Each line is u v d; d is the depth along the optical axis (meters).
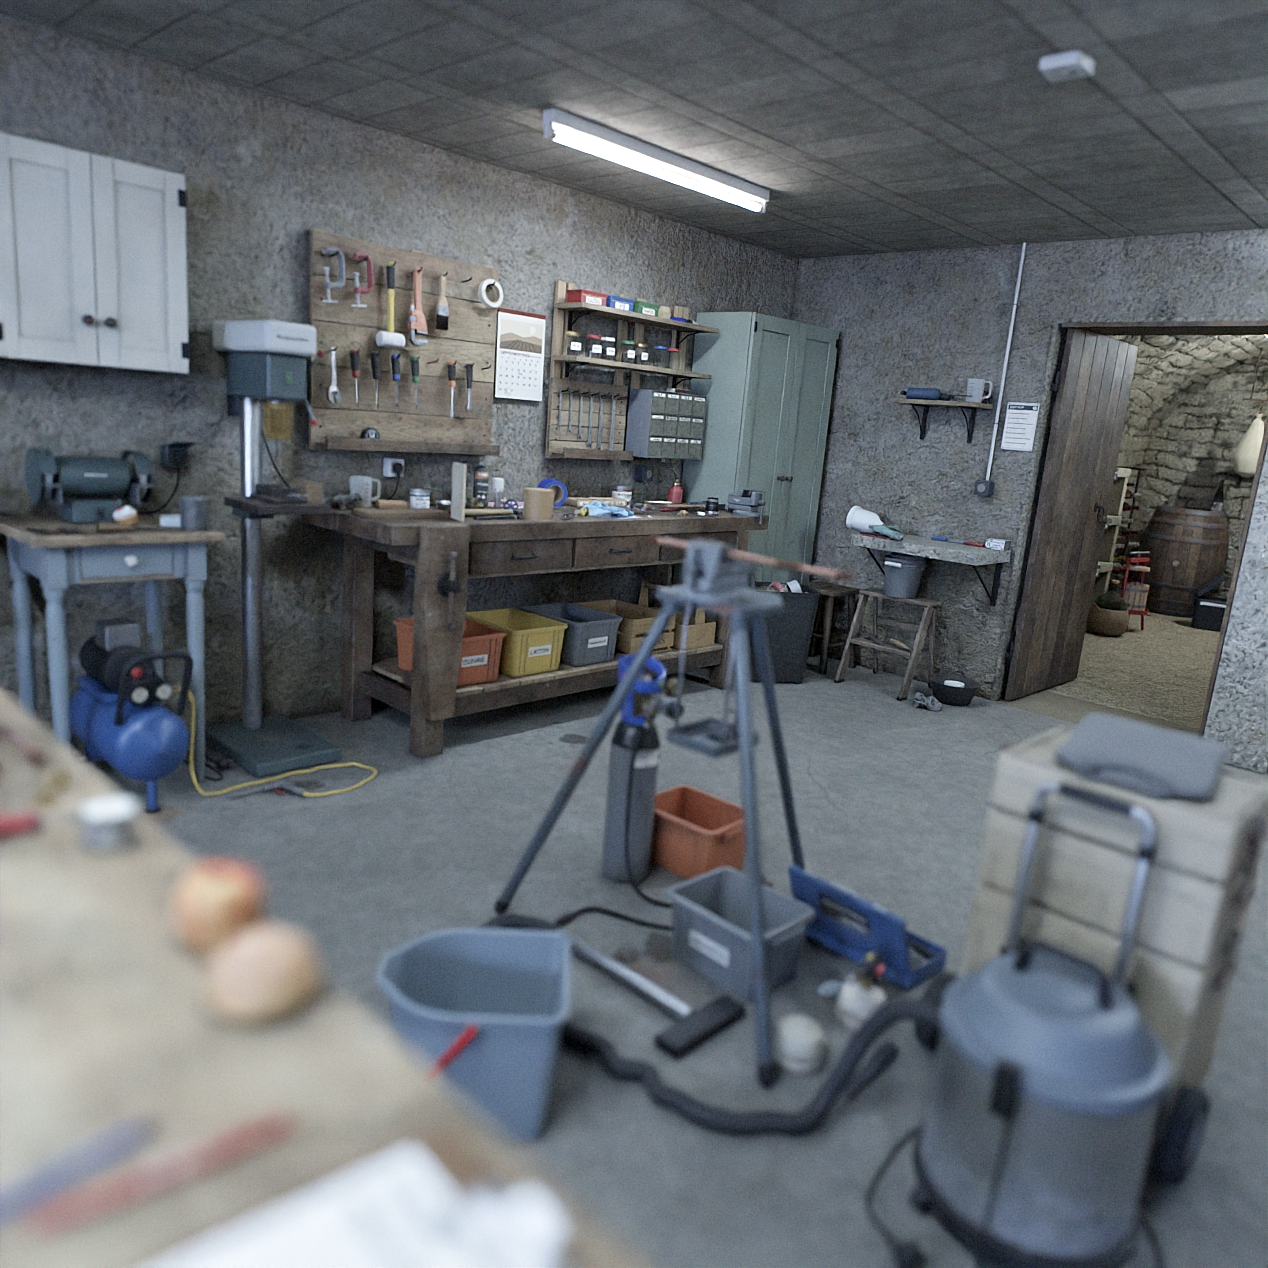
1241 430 8.434
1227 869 1.705
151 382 3.254
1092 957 1.879
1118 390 5.213
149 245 2.950
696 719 4.345
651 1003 2.199
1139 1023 1.518
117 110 3.028
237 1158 0.639
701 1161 1.739
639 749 2.662
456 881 2.689
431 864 2.776
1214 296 4.203
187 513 3.000
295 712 3.908
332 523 3.575
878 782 3.734
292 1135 0.663
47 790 1.146
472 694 3.736
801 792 3.565
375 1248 0.575
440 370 3.997
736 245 5.221
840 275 5.454
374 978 2.208
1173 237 4.285
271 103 3.348
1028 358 4.775
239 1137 0.647
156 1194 0.605
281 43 2.828
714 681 4.897
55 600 2.774
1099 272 4.514
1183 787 1.778
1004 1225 1.518
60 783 1.185
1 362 2.943
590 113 3.247
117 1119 0.664
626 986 2.257
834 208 4.320
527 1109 1.734
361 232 3.682
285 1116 0.669
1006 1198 1.510
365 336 3.725
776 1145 1.793
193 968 0.843
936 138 3.214
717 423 5.074
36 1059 0.716
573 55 2.736
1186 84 2.585
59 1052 0.725
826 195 4.098
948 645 5.232
